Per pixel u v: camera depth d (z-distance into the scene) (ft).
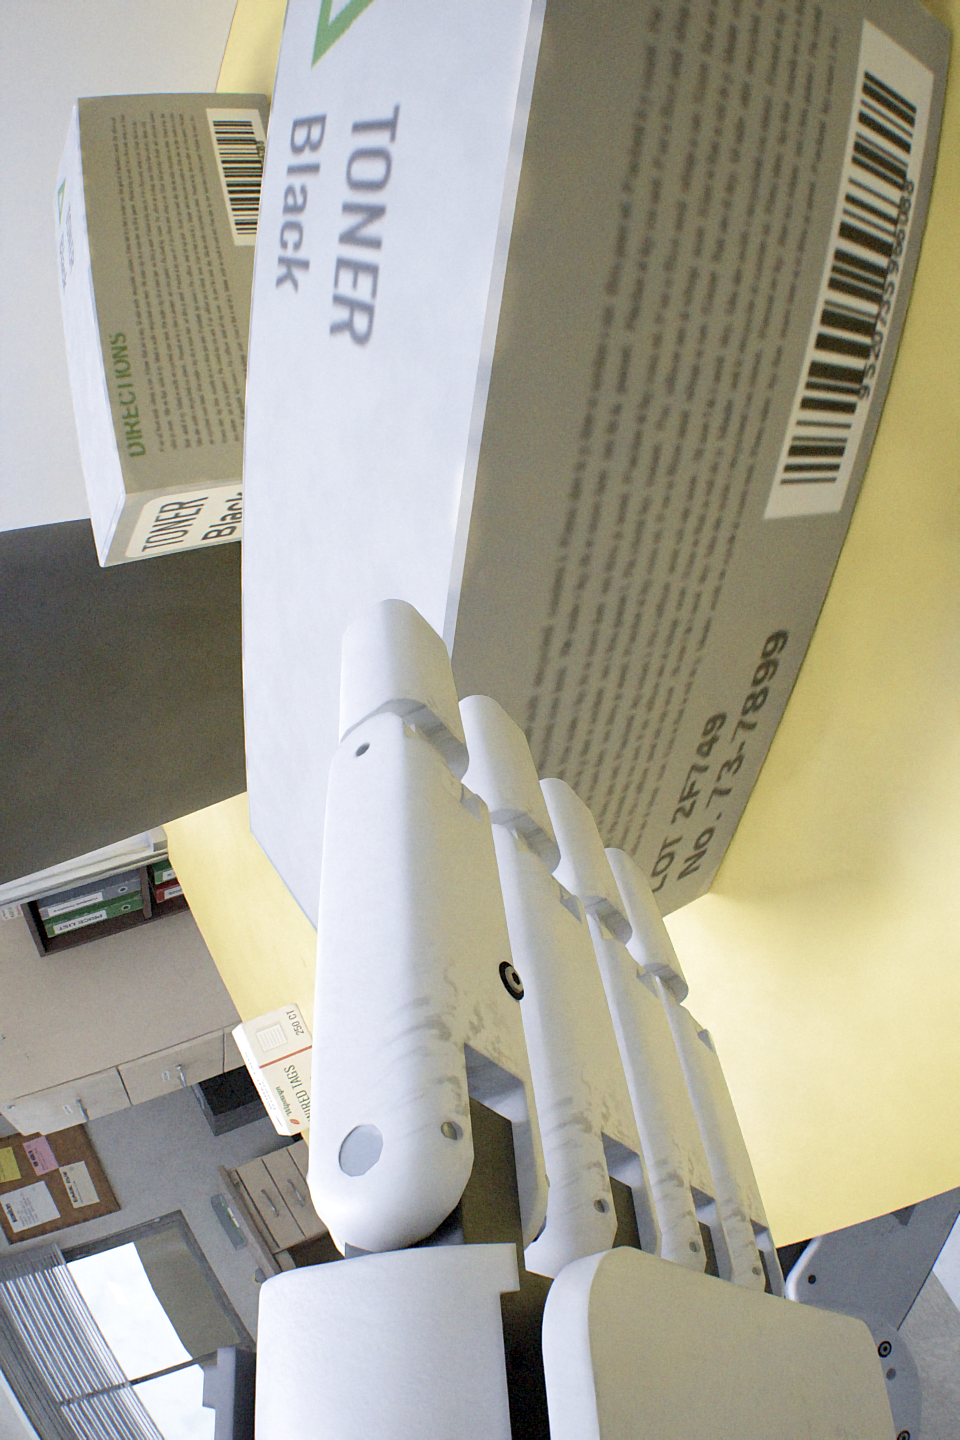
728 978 1.032
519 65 0.315
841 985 0.870
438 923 0.210
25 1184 10.360
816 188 0.455
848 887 0.838
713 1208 0.261
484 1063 0.191
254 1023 2.783
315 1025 0.202
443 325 0.434
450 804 0.262
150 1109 11.939
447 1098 0.167
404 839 0.234
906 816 0.755
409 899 0.214
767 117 0.397
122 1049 6.232
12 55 1.248
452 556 0.489
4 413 2.125
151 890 7.122
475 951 0.217
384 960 0.202
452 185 0.388
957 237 0.522
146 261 1.276
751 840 0.948
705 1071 0.345
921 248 0.556
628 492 0.534
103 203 1.236
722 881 1.004
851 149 0.447
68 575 1.741
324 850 0.257
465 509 0.470
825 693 0.810
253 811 0.976
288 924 2.661
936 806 0.722
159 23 1.394
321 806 0.777
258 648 0.816
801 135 0.419
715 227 0.436
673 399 0.506
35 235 1.737
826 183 0.457
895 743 0.749
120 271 1.249
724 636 0.702
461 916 0.223
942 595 0.664
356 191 0.466
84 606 1.728
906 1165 0.816
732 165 0.411
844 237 0.499
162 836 4.220
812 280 0.509
